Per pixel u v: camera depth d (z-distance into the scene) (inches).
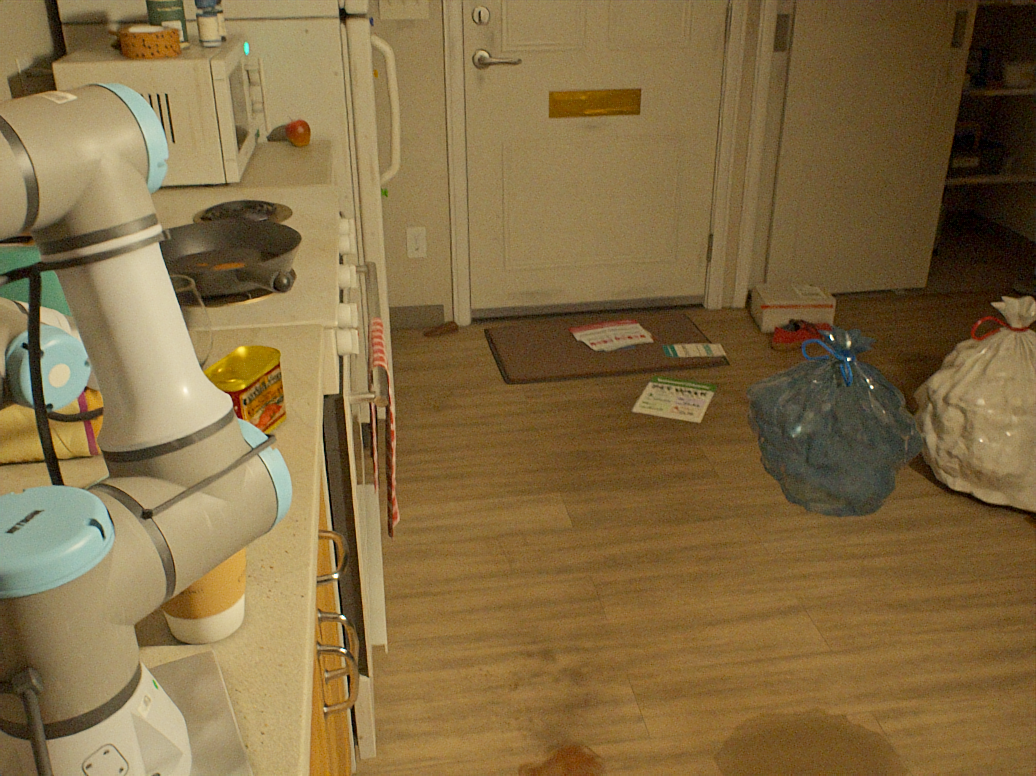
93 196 23.74
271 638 32.73
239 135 86.79
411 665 84.00
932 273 169.15
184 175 81.85
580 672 83.11
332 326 57.30
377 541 83.92
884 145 149.95
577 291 151.36
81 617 22.89
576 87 138.19
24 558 21.82
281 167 89.35
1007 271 169.80
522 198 143.83
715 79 140.62
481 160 140.57
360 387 112.43
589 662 84.18
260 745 28.61
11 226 22.55
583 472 111.80
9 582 21.73
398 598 92.00
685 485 109.21
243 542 27.34
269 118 92.38
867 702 79.82
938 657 84.45
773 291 148.23
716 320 151.21
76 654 23.09
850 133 148.32
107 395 25.60
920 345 142.41
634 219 147.77
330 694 54.64
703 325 149.50
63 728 23.67
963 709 79.07
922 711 78.91
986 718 78.20
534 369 135.04
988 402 100.23
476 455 115.33
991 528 101.47
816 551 98.13
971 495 107.03
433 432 120.33
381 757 75.06
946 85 147.36
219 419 26.24
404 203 141.48
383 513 104.65
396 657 84.89
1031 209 173.55
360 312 108.60
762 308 144.71
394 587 93.47
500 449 116.54
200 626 32.05
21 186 22.16
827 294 146.98
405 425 121.96
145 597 24.48
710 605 90.81
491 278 148.38
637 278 151.93
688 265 152.27
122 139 24.20
